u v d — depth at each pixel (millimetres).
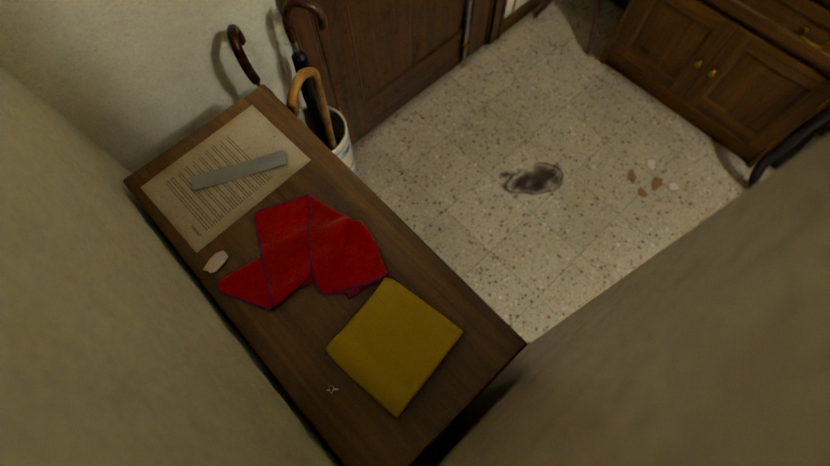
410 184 1904
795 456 112
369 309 834
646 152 1949
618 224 1823
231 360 697
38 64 907
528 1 2182
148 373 417
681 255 461
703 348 215
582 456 232
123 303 492
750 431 134
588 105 2047
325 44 1434
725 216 434
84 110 1036
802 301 173
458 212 1852
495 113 2036
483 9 1956
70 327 359
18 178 502
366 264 873
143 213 968
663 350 263
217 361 630
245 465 449
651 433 188
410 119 2030
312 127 1566
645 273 567
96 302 435
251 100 1032
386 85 1846
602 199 1866
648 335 317
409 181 1910
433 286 860
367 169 1935
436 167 1934
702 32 1697
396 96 1951
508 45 2188
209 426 445
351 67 1604
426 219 1842
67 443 261
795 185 316
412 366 792
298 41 1319
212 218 919
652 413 203
